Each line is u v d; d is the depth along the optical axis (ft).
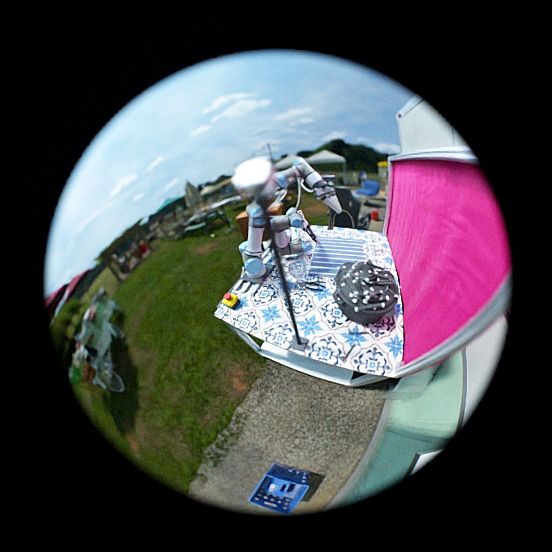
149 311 7.620
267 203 0.535
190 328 5.901
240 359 4.472
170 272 11.288
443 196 0.520
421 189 0.931
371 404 2.404
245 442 2.226
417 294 1.250
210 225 20.021
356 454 1.318
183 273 10.164
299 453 1.813
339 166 127.739
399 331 1.417
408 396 1.417
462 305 0.396
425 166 0.629
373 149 113.794
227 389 3.678
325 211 13.267
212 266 9.662
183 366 4.419
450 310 0.544
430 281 0.946
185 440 1.962
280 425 2.624
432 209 0.796
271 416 2.879
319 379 3.487
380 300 1.383
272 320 2.094
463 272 0.413
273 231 0.641
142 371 4.148
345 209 5.618
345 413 2.485
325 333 1.756
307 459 1.602
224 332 5.394
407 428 0.814
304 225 2.481
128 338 6.027
